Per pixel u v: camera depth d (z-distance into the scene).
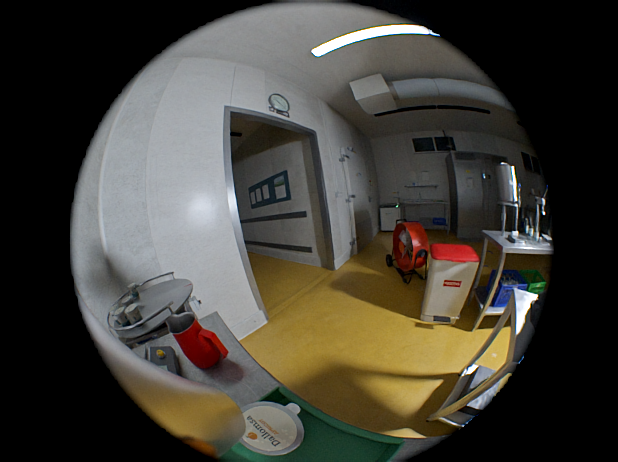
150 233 0.597
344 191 2.573
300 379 0.715
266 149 2.686
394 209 3.791
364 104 1.568
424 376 0.473
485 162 1.405
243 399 0.121
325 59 0.899
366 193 3.206
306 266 2.704
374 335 1.009
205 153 0.850
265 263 3.139
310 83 1.456
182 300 0.419
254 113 1.101
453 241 2.431
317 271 2.437
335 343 1.020
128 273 0.430
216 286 1.010
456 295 0.726
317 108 1.888
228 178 1.046
